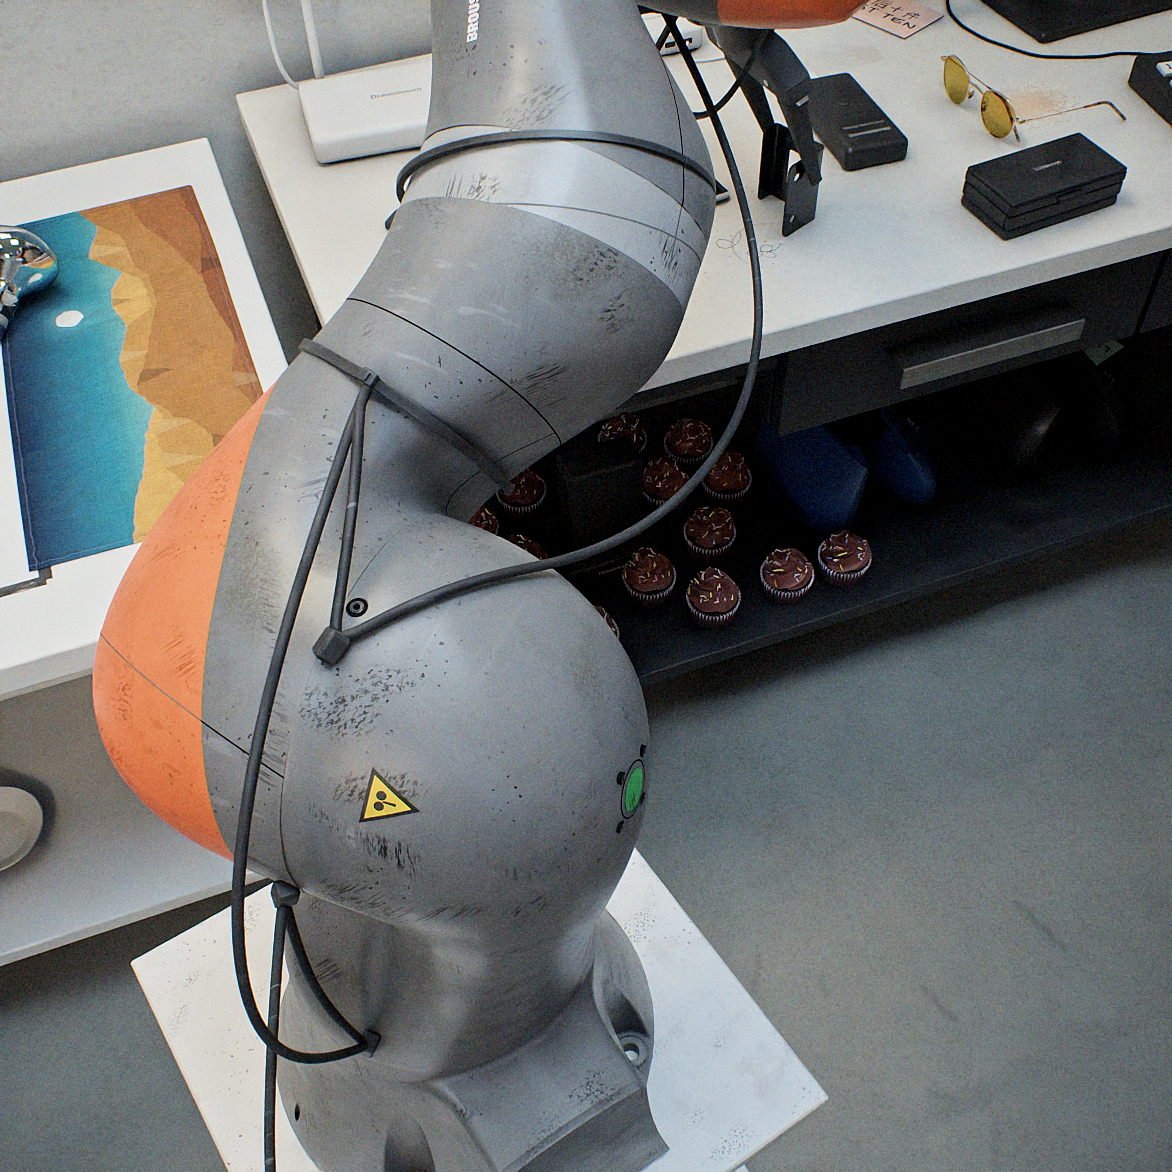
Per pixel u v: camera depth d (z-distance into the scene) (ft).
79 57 4.437
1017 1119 4.711
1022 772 5.640
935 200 4.132
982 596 6.268
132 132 4.690
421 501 1.843
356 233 4.093
